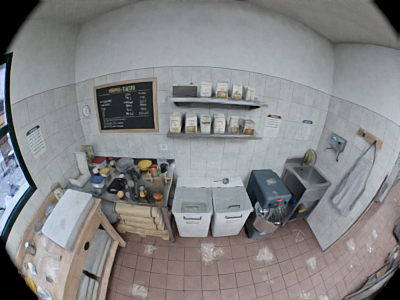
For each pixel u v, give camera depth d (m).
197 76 1.286
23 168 0.421
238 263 1.327
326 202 1.459
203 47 1.140
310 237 1.504
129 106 1.356
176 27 1.007
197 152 1.704
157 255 1.360
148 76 1.239
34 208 0.480
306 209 1.843
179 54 1.160
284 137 1.675
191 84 1.180
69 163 1.169
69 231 0.551
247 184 2.020
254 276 1.140
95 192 1.113
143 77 1.237
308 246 1.372
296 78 1.300
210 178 1.844
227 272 1.221
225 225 1.512
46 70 0.546
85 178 1.201
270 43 1.111
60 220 0.587
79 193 0.905
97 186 1.164
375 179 0.674
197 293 0.965
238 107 1.466
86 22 0.714
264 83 1.340
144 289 0.903
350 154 1.114
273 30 1.026
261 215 1.645
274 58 1.197
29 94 0.411
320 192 1.469
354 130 1.035
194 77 1.289
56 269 0.261
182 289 0.996
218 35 1.079
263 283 1.032
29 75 0.325
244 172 1.903
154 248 1.444
